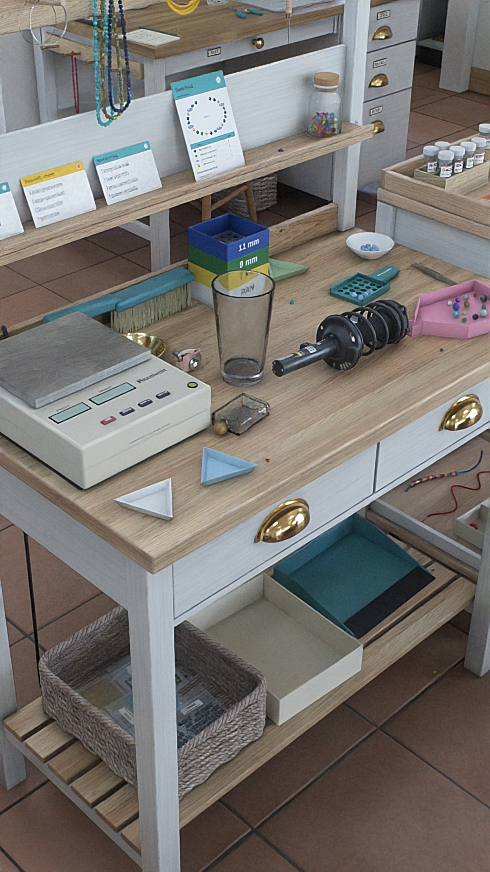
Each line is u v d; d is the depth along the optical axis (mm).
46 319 1650
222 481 1450
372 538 2335
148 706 1508
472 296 1891
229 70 4288
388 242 2034
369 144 4175
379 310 1733
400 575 2252
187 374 1534
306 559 2278
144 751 1568
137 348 1560
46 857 1922
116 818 1771
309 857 1929
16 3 1456
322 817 1996
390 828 1980
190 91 1731
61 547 1541
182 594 1452
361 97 1994
